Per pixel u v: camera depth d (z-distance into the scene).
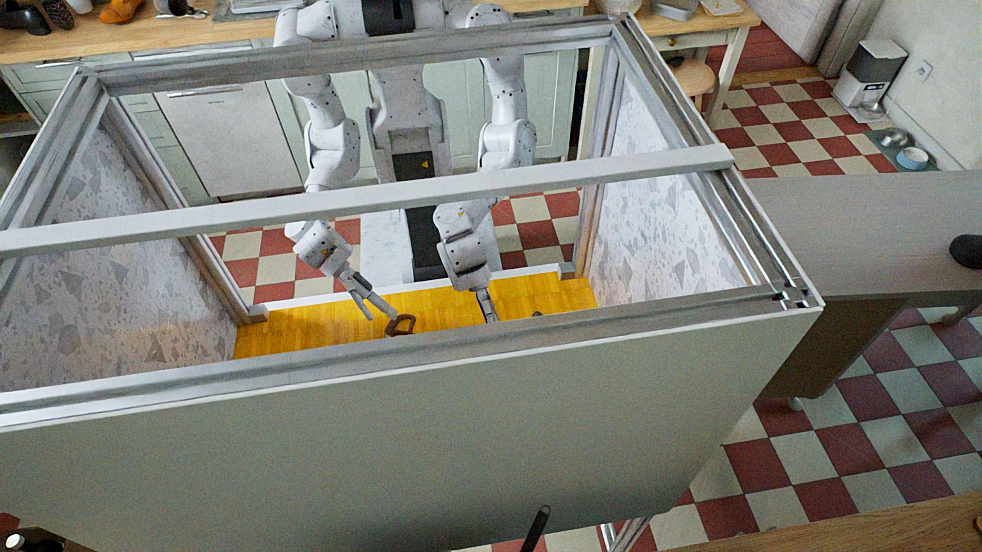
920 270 1.481
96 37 2.051
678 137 0.797
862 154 2.948
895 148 2.963
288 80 1.307
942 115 2.822
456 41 0.969
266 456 0.658
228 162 2.546
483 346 0.578
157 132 2.379
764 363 0.677
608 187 1.270
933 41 2.814
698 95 2.643
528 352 0.572
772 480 1.898
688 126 0.815
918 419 2.022
